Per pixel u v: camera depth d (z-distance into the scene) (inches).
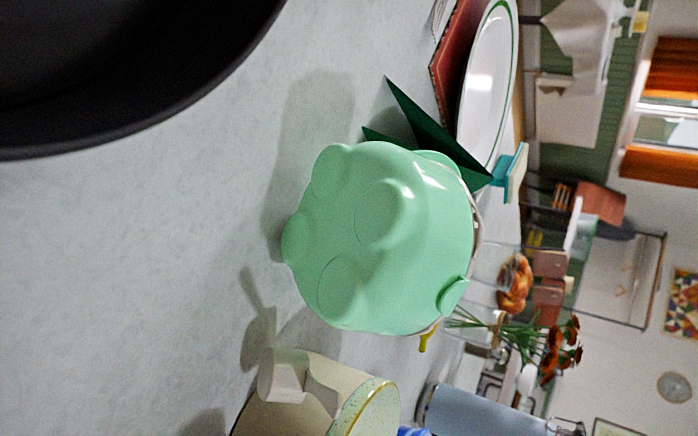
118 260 8.84
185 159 9.71
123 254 8.91
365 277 10.46
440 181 11.14
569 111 189.73
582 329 253.84
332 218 11.82
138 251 9.19
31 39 6.63
